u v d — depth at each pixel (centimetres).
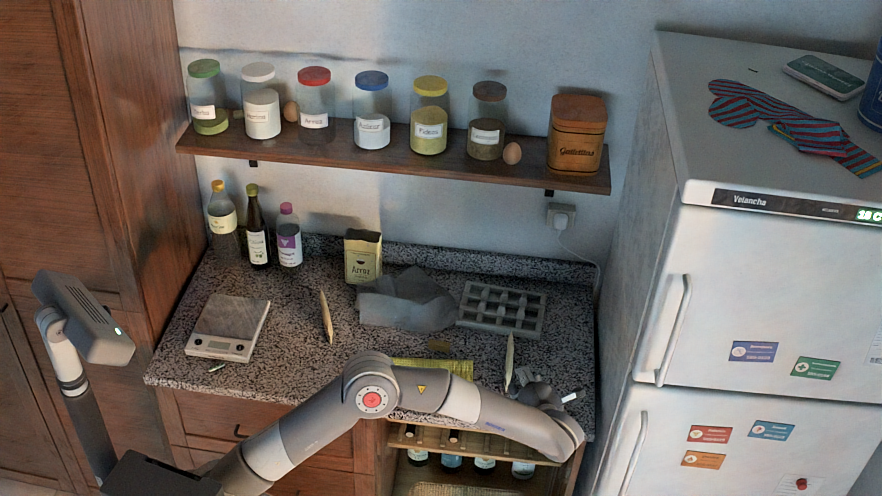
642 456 180.8
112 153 178.0
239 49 206.0
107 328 122.9
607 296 216.2
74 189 183.7
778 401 165.1
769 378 160.8
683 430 173.7
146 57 189.0
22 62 163.9
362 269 228.9
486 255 234.0
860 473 176.8
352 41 200.7
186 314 222.3
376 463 218.8
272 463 154.3
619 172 213.4
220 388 202.9
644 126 183.6
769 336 153.9
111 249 192.8
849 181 137.1
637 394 168.5
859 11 176.0
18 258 200.7
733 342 155.8
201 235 240.9
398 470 279.3
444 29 195.5
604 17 187.8
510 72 200.1
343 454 216.0
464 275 237.7
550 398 175.7
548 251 232.8
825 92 161.3
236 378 205.4
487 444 237.7
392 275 236.9
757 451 175.1
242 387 203.2
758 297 148.4
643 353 161.2
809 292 146.0
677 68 167.0
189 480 137.0
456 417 156.4
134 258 196.6
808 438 170.6
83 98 166.7
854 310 147.1
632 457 174.7
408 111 210.9
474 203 226.0
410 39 198.3
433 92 190.4
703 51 174.1
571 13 188.4
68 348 125.7
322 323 221.3
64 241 194.5
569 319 224.8
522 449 237.9
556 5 187.7
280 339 216.3
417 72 203.7
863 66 173.9
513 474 277.9
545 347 216.5
